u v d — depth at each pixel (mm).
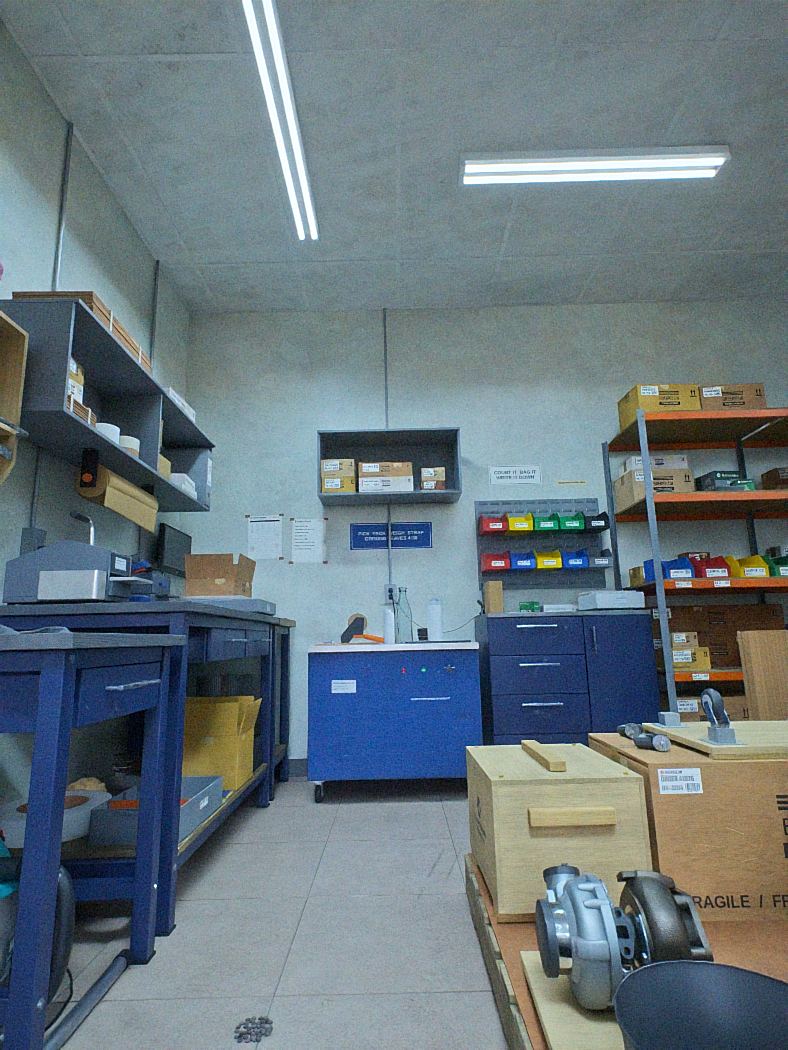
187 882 1889
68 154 2435
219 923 1608
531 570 3494
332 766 2759
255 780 2535
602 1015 930
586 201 2982
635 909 972
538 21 2113
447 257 3390
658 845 1332
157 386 2532
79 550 1785
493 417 3742
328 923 1592
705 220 3143
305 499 3643
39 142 2266
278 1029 1165
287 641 3360
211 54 2198
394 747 2774
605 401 3759
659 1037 753
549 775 1380
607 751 1631
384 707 2810
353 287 3655
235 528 3609
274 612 2915
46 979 1020
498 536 3565
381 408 3758
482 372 3803
